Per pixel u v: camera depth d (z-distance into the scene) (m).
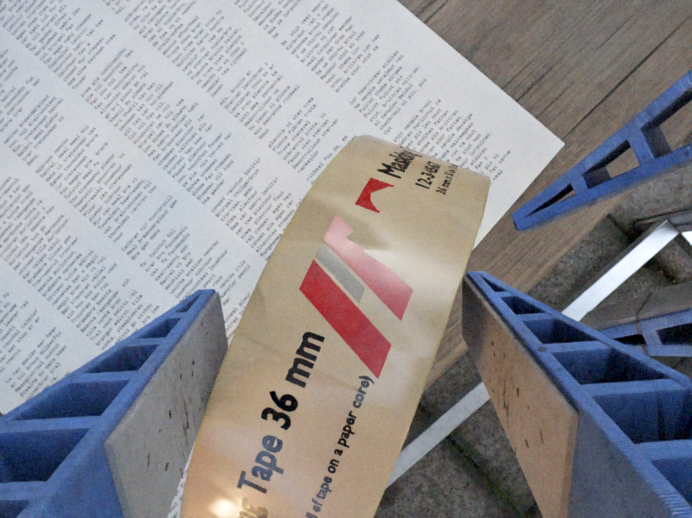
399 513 1.093
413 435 0.985
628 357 0.069
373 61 0.260
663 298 0.097
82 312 0.255
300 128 0.258
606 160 0.096
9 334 0.254
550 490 0.066
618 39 0.261
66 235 0.256
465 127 0.258
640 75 0.260
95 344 0.254
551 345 0.073
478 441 1.100
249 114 0.259
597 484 0.054
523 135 0.258
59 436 0.061
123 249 0.256
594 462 0.055
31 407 0.066
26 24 0.261
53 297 0.255
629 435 0.062
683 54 0.260
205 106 0.259
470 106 0.259
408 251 0.098
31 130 0.259
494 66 0.260
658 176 0.085
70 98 0.259
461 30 0.261
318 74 0.260
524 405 0.074
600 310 0.109
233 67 0.260
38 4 0.262
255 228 0.256
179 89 0.259
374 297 0.093
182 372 0.084
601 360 0.072
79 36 0.261
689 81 0.078
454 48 0.261
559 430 0.062
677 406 0.061
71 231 0.256
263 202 0.257
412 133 0.258
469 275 0.108
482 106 0.259
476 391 0.966
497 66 0.260
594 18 0.261
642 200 1.122
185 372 0.085
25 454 0.061
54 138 0.259
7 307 0.255
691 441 0.050
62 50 0.261
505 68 0.260
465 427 1.101
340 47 0.260
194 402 0.089
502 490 1.096
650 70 0.260
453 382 1.106
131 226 0.256
